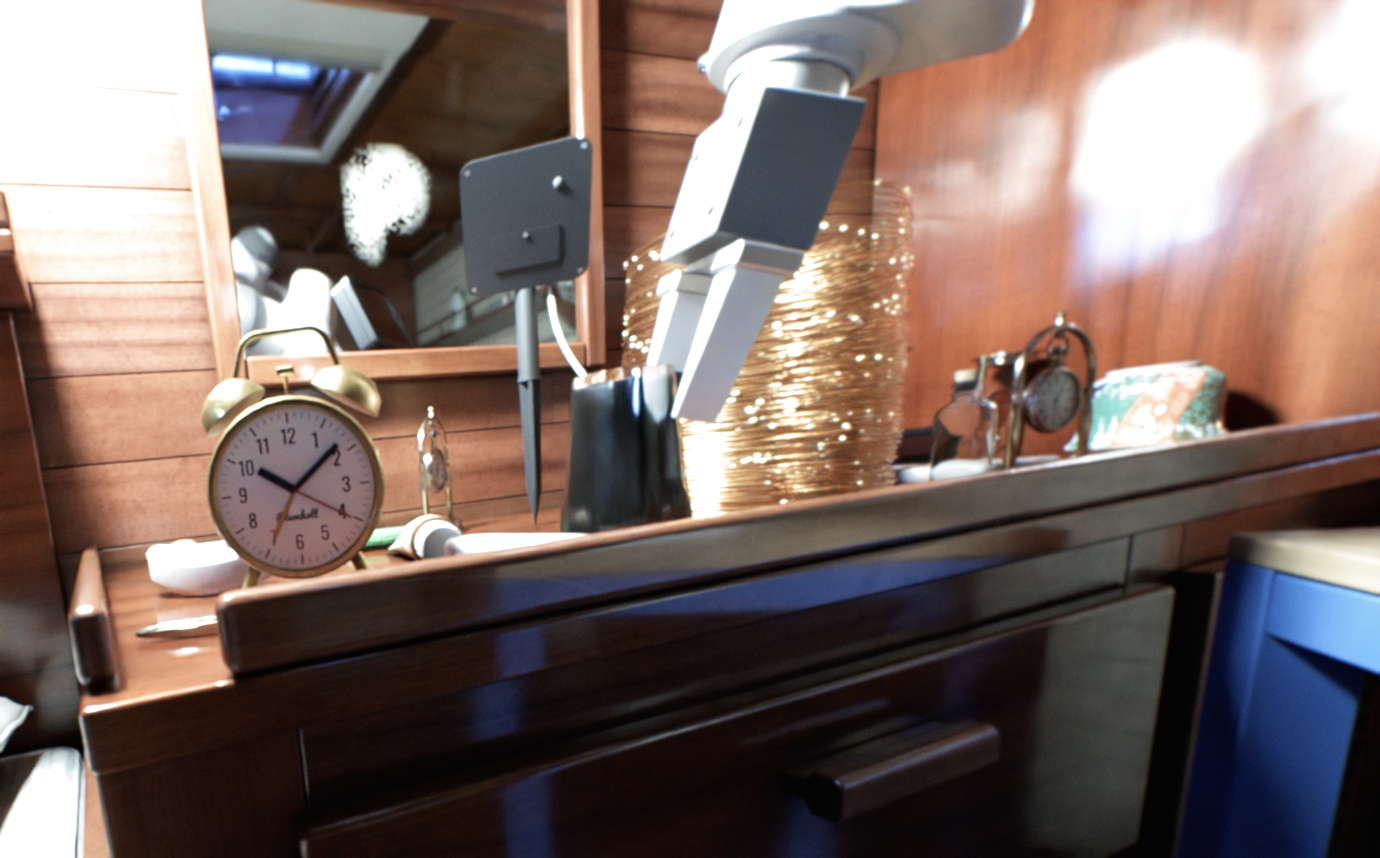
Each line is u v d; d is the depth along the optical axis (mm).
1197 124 682
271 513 356
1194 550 482
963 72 844
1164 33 692
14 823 500
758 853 336
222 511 358
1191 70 680
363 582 238
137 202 638
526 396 632
